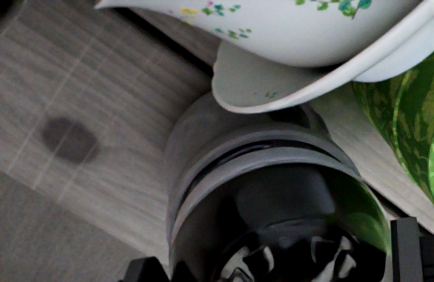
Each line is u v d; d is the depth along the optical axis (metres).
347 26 0.143
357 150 0.271
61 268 0.877
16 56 0.197
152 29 0.220
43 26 0.195
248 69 0.187
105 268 0.904
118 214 0.251
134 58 0.215
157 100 0.228
